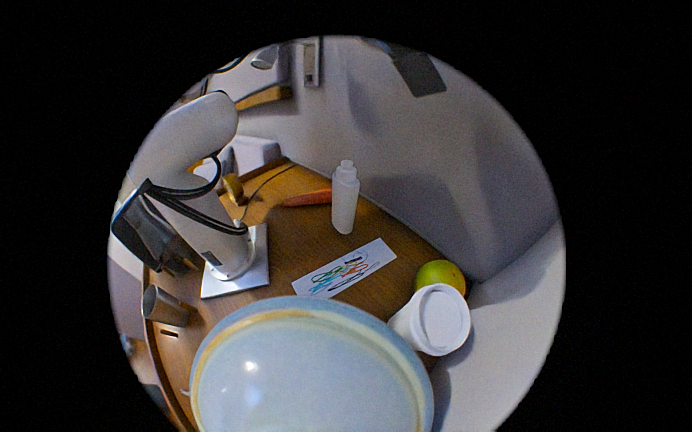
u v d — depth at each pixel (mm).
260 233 341
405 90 135
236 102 414
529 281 107
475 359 136
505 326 119
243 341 94
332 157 382
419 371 97
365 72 139
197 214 141
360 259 326
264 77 212
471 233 230
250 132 606
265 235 338
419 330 136
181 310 213
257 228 350
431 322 146
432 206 270
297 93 265
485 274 242
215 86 363
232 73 222
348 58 120
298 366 81
